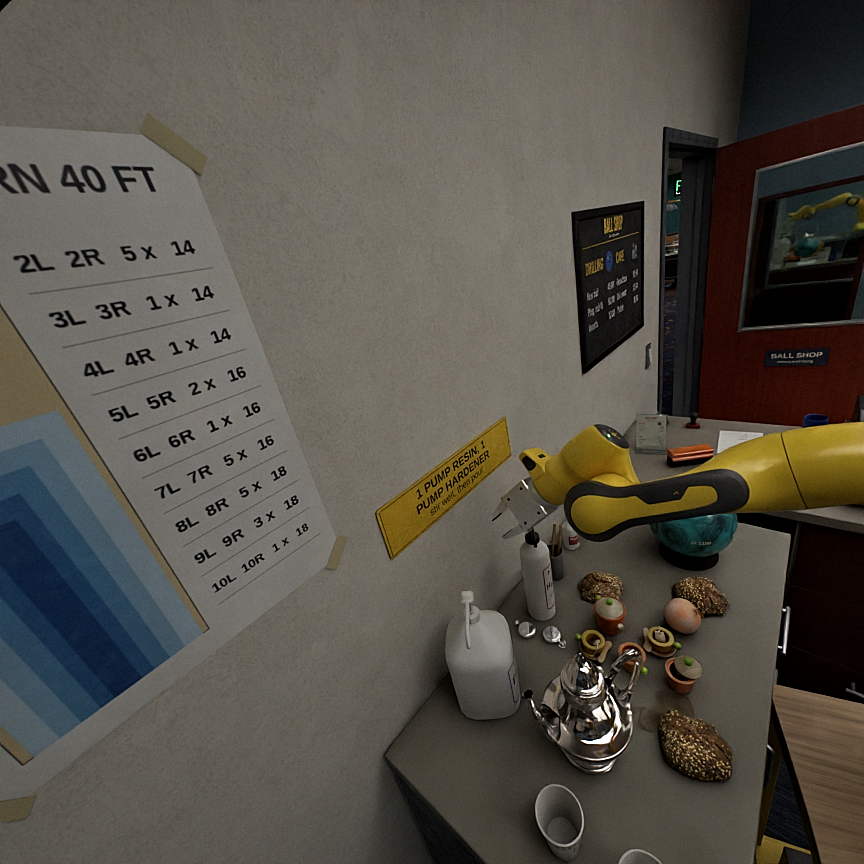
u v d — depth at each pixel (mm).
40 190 386
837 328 2380
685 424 1756
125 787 508
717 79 2207
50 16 377
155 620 504
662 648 902
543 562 984
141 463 471
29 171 380
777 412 2726
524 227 1006
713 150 2375
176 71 452
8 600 406
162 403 479
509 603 1141
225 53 485
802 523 1206
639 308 1734
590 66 1148
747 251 2444
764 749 732
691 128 1977
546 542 1345
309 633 682
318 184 590
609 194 1364
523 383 1099
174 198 462
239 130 505
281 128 542
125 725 498
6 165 369
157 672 514
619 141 1367
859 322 2318
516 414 1093
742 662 870
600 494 629
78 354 419
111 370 440
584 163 1200
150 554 491
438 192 772
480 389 956
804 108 2588
